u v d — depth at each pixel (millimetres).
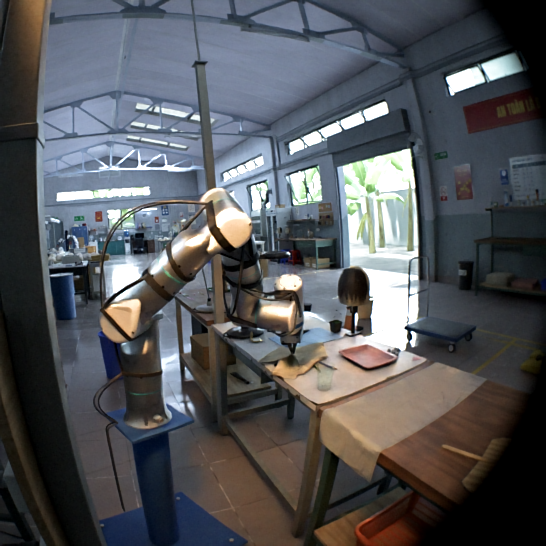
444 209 5227
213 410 2203
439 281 5429
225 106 11236
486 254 4229
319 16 5423
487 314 3066
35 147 356
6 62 345
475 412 614
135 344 1055
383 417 783
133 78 10010
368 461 661
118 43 7825
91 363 3513
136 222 21672
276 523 1141
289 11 5550
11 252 353
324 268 9084
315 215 9955
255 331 1752
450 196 5036
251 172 14211
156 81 10058
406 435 659
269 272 9353
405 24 4625
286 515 1184
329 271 8470
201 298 2855
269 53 7362
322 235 9670
